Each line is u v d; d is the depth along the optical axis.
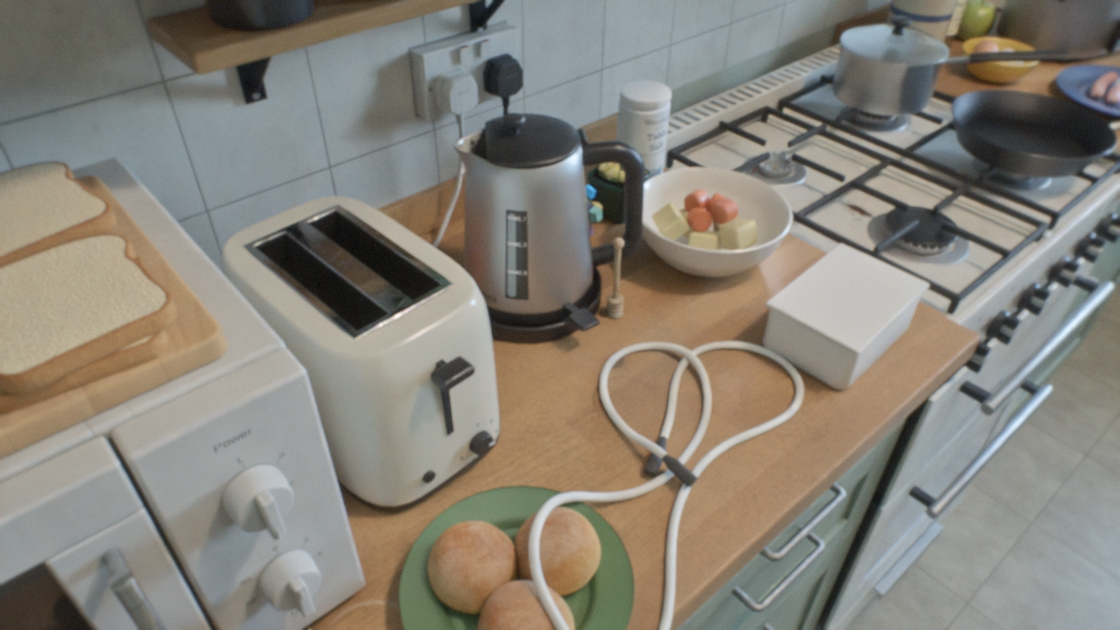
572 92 1.147
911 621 1.617
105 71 0.724
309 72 0.858
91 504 0.434
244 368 0.490
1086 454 1.962
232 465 0.488
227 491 0.491
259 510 0.492
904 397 0.848
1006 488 1.879
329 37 0.731
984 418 1.409
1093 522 1.807
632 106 1.072
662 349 0.902
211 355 0.487
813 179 1.236
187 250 0.583
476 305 0.674
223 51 0.673
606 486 0.753
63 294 0.472
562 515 0.664
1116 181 1.231
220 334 0.488
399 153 0.994
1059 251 1.160
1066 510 1.832
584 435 0.802
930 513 1.227
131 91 0.748
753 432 0.797
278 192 0.906
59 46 0.690
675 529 0.707
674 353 0.897
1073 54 1.528
